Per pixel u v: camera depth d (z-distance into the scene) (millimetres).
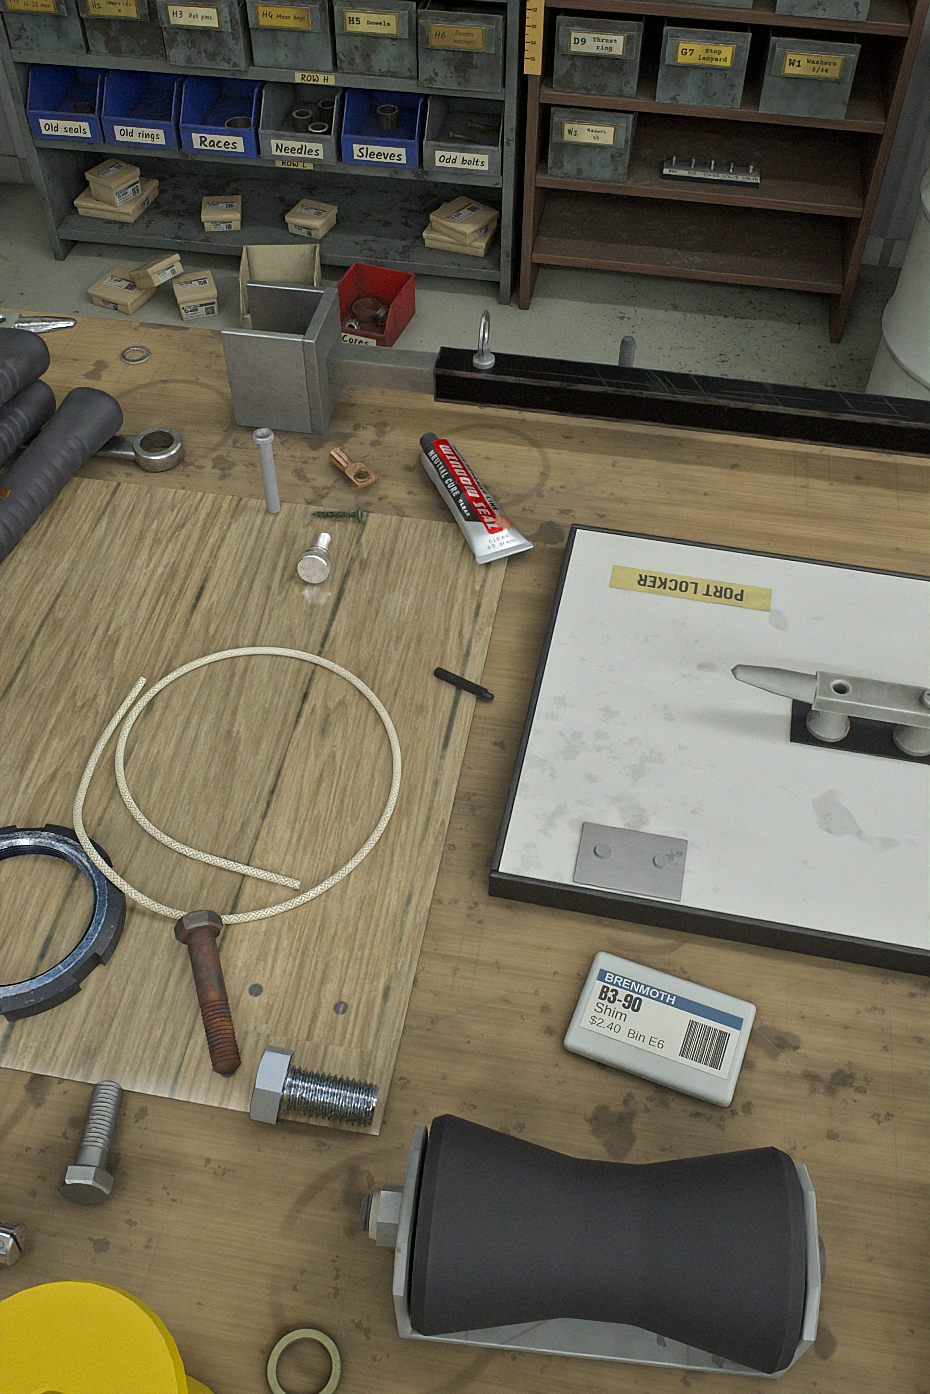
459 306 2411
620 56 1998
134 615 712
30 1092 533
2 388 745
